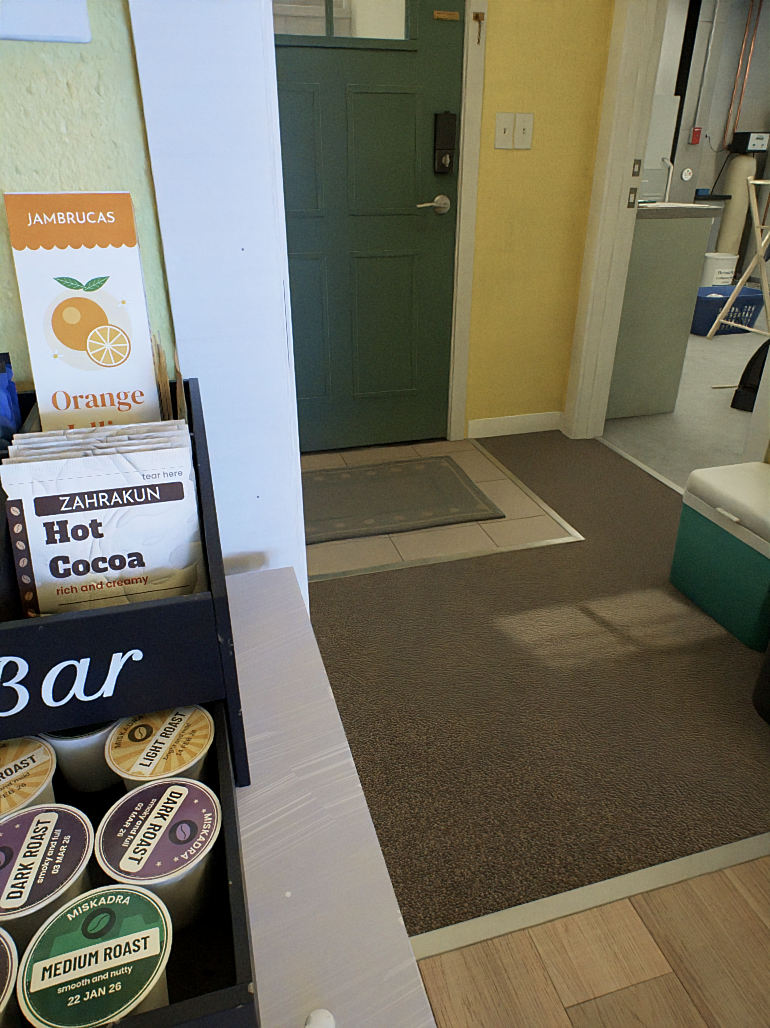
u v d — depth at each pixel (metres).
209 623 0.325
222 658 0.335
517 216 2.588
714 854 1.172
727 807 1.260
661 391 3.185
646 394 3.169
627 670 1.601
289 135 2.265
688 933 1.055
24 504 0.334
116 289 0.436
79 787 0.354
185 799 0.299
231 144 0.474
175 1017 0.220
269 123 0.489
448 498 2.410
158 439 0.363
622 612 1.807
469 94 2.342
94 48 0.444
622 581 1.941
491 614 1.800
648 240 2.834
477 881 1.131
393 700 1.513
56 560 0.338
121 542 0.346
